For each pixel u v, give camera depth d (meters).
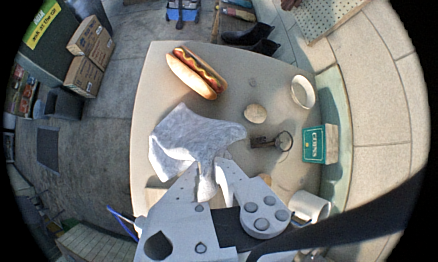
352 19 0.144
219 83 0.239
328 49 0.294
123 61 1.083
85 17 0.484
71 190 0.756
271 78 0.328
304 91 0.347
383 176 0.113
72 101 0.737
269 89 0.321
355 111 0.229
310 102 0.334
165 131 0.241
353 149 0.229
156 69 0.268
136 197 0.226
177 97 0.271
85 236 0.519
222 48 0.309
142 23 1.172
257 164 0.289
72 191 0.759
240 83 0.305
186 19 1.199
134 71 1.102
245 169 0.282
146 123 0.251
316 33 0.309
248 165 0.284
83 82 0.721
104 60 0.957
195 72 0.244
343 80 0.255
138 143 0.243
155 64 0.269
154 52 0.271
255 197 0.053
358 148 0.214
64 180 0.740
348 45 0.205
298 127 0.328
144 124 0.250
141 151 0.242
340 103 0.274
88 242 0.473
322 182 0.320
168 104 0.265
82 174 0.844
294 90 0.337
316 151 0.268
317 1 0.233
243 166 0.282
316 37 0.315
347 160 0.240
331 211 0.247
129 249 0.681
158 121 0.257
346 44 0.212
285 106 0.326
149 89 0.260
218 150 0.116
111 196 0.906
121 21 1.110
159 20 1.223
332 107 0.307
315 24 0.297
